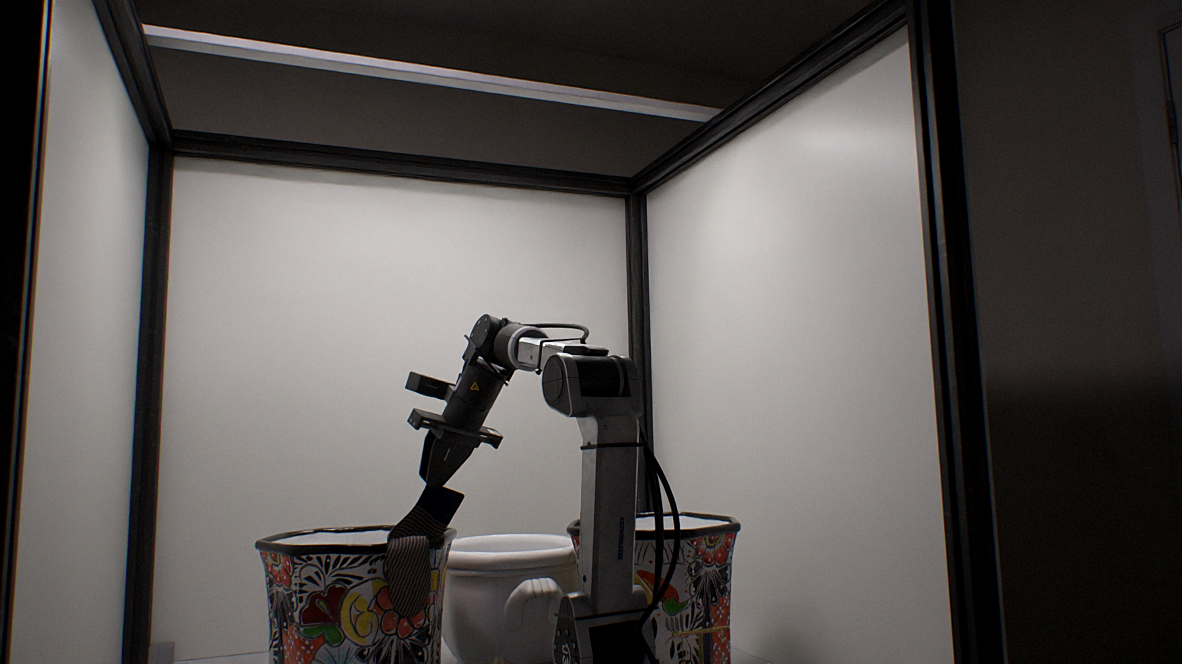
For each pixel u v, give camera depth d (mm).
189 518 1549
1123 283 1756
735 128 1555
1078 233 1857
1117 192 1775
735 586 1535
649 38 2521
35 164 683
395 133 2341
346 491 1658
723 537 1214
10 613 655
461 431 1144
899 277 1158
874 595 1186
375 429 1694
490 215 1845
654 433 1875
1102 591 1778
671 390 1802
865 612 1203
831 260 1300
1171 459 1653
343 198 1731
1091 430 1813
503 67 2494
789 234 1408
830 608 1277
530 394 1825
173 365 1573
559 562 1312
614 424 862
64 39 927
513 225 1862
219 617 1546
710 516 1369
